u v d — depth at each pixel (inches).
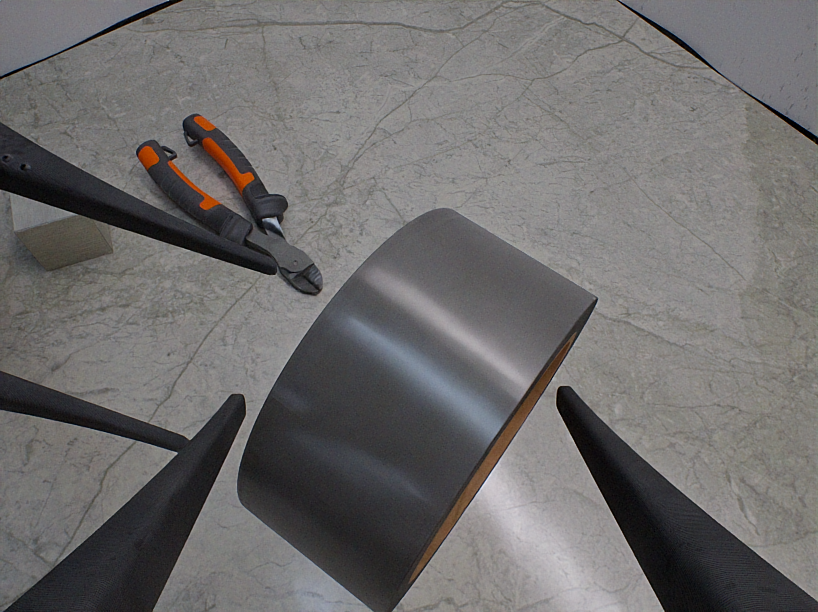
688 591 3.71
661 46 25.25
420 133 23.23
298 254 20.29
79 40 25.58
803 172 22.25
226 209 20.65
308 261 20.21
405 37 25.61
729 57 23.88
